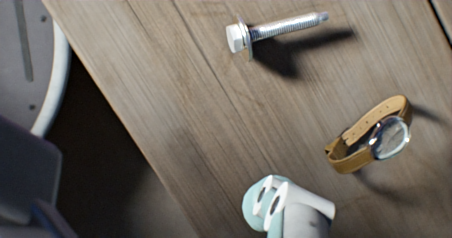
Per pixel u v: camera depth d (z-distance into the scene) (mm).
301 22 500
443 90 556
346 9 525
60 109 1255
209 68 516
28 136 145
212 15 507
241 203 545
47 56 993
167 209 1338
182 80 514
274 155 541
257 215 240
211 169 534
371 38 535
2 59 982
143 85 509
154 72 508
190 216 540
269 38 519
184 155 527
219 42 513
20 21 974
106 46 498
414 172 568
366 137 553
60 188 1289
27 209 143
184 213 539
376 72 542
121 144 1292
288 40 522
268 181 242
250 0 510
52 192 150
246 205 254
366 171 560
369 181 562
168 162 526
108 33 496
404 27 538
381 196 567
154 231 1343
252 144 536
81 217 1309
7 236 145
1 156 137
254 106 529
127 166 1303
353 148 553
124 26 497
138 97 510
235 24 501
